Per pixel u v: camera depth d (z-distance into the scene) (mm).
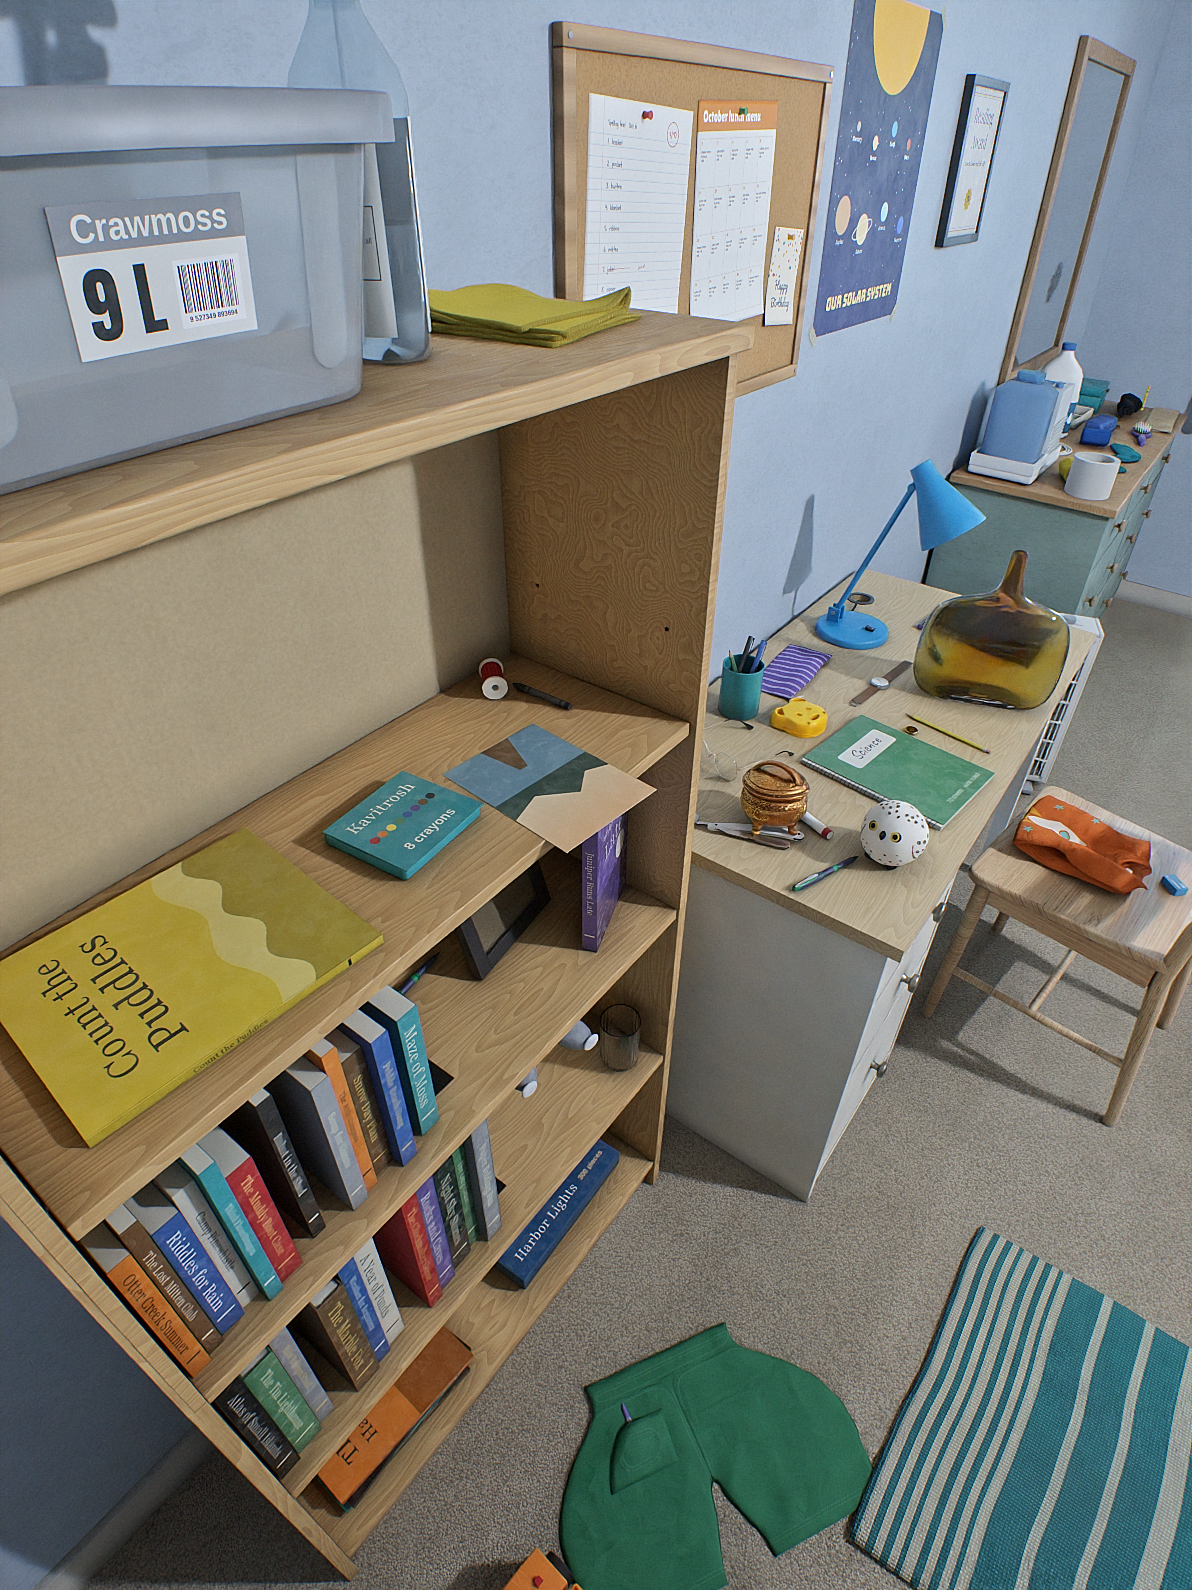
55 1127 602
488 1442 1344
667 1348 1448
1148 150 3020
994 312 2376
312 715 923
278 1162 760
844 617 1938
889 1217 1640
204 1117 612
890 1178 1702
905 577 2631
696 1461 1319
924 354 2052
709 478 849
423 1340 1079
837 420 1786
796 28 1168
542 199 930
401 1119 868
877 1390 1404
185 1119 610
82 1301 568
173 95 363
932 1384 1404
